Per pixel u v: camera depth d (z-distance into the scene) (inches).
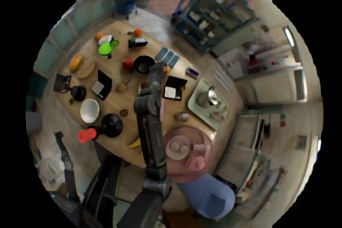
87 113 13.87
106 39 13.02
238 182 42.08
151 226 4.12
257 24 19.18
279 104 52.48
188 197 30.09
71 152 27.72
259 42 80.98
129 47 17.28
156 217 5.61
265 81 49.39
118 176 20.60
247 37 33.95
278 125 47.34
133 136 18.60
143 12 44.73
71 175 7.26
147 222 4.06
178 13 47.57
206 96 21.43
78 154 30.24
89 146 34.45
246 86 73.13
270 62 75.09
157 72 12.43
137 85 19.12
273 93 48.02
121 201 34.17
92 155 34.68
